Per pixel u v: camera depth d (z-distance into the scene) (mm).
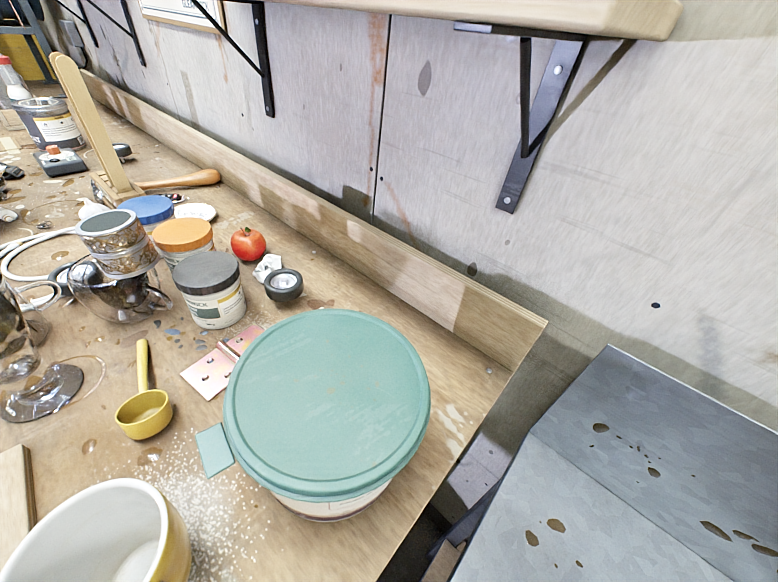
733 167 256
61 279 466
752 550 339
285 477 212
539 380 483
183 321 471
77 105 503
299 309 509
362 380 275
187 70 792
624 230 325
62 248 577
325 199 644
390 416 253
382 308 526
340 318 329
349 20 429
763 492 307
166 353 427
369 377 278
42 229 616
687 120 262
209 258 449
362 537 294
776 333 283
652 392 335
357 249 566
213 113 800
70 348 421
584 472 448
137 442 340
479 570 358
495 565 363
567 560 372
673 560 380
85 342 430
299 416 247
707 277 297
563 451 457
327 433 238
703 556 381
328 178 608
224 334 459
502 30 174
